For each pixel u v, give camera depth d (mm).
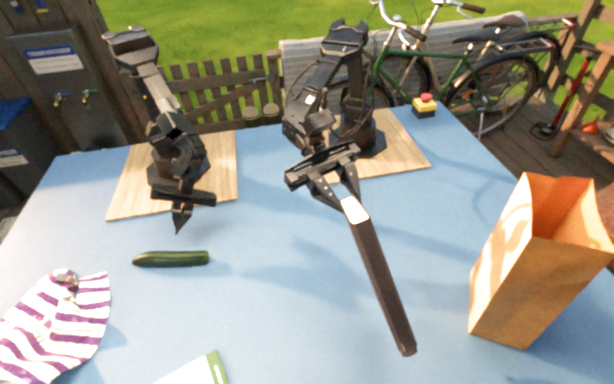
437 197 968
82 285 775
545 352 645
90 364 672
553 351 646
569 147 2505
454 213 919
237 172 1099
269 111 2499
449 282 766
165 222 950
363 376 631
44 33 1920
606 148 2079
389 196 981
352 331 694
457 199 958
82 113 2278
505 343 657
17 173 2159
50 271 845
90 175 1127
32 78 2202
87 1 2034
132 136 2594
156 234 918
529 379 613
